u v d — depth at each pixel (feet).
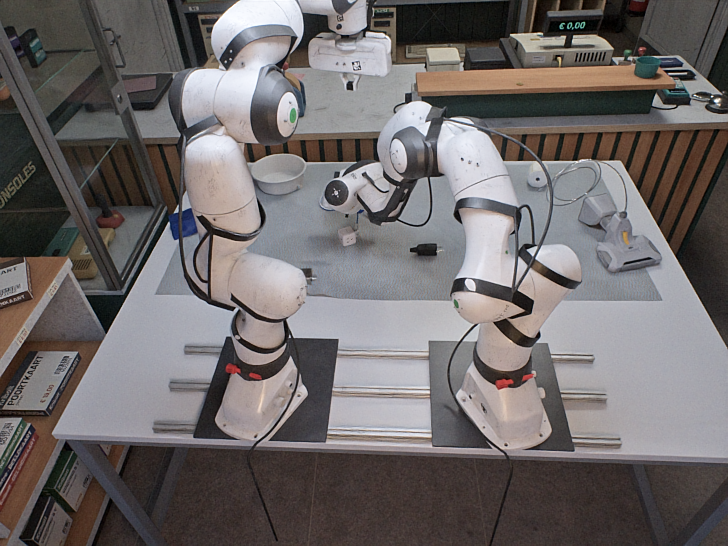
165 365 4.444
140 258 6.528
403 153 3.438
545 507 6.154
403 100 7.316
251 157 7.123
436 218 5.788
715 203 10.331
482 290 3.051
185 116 2.815
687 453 3.671
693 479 6.322
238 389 3.772
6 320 4.721
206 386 4.184
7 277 4.972
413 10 12.033
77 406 4.178
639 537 5.867
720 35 12.180
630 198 5.912
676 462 3.777
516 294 3.056
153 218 6.947
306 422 3.882
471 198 3.195
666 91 6.874
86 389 4.296
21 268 5.061
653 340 4.416
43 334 6.092
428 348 4.457
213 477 6.602
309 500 6.335
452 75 6.642
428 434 3.790
